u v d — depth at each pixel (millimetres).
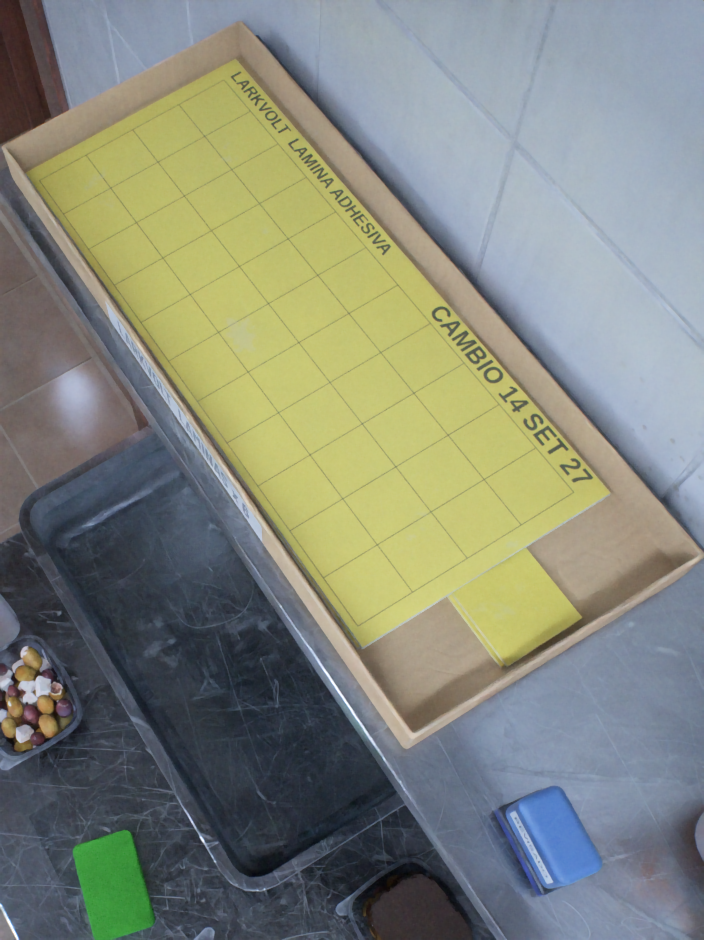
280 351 623
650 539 568
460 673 552
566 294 561
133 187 675
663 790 526
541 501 575
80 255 636
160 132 688
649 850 517
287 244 649
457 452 590
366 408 604
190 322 636
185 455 616
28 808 1080
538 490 577
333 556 575
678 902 508
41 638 1143
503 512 575
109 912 1025
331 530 580
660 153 443
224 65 703
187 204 666
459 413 598
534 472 581
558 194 522
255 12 712
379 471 590
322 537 579
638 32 419
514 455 586
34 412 2293
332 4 617
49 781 1088
